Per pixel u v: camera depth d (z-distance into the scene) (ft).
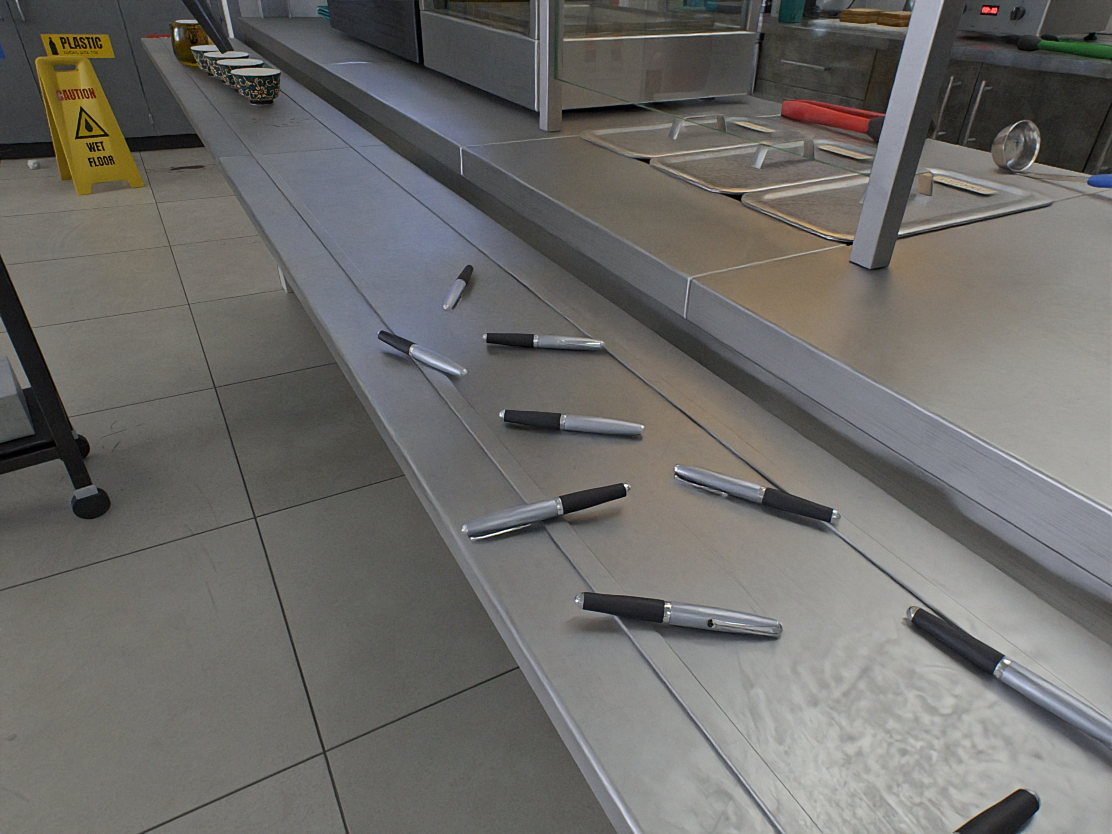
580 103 3.838
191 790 3.841
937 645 1.207
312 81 5.567
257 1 7.561
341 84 4.749
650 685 1.125
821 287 2.000
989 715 1.102
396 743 4.070
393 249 2.678
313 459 6.246
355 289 2.364
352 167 3.605
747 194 2.680
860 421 1.634
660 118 3.897
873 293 1.971
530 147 3.286
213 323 8.370
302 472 6.092
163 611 4.826
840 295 1.956
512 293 2.371
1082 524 1.271
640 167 3.038
